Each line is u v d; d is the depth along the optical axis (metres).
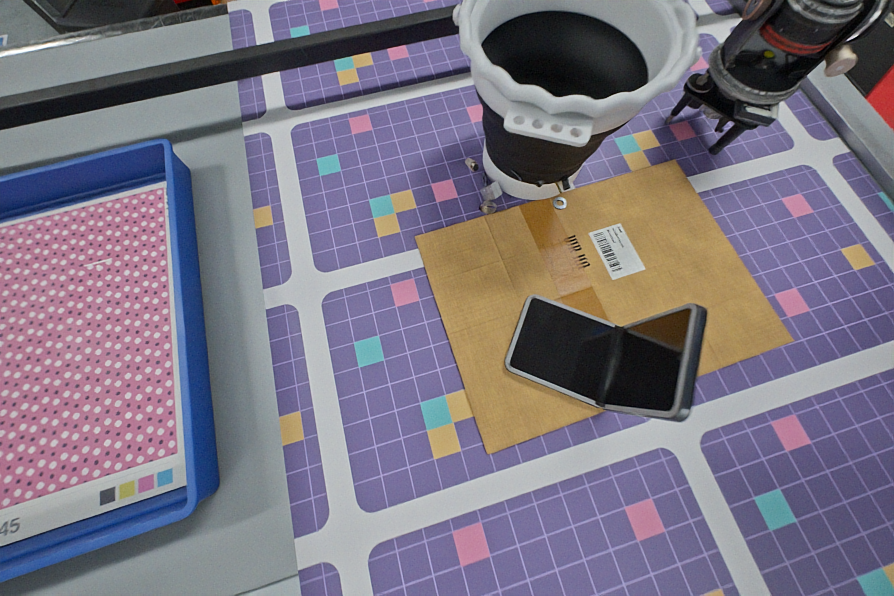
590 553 0.326
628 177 0.456
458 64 0.527
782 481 0.345
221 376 0.379
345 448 0.355
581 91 0.416
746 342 0.385
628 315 0.395
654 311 0.397
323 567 0.322
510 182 0.423
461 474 0.347
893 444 0.355
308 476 0.347
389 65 0.526
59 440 0.352
